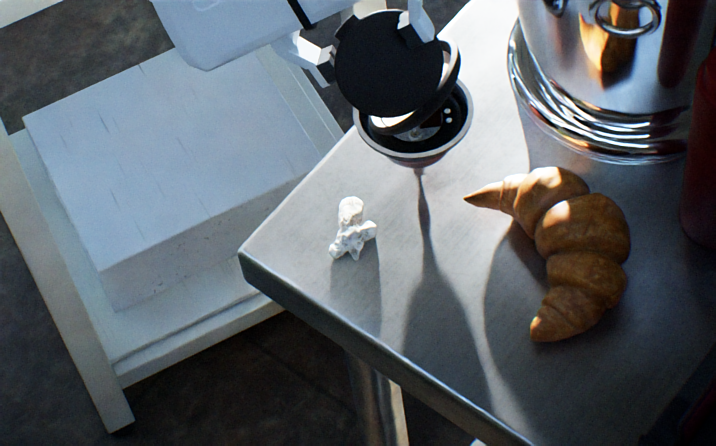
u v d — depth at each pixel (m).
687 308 1.089
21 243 1.668
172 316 1.964
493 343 1.095
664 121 1.141
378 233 1.161
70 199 1.967
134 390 2.078
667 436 1.005
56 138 2.027
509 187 1.132
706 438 1.001
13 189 1.601
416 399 2.013
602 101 1.127
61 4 2.501
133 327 1.962
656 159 1.155
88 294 2.000
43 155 2.014
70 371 2.109
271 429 2.017
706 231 1.098
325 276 1.145
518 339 1.094
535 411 1.060
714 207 1.071
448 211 1.163
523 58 1.206
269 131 1.985
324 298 1.135
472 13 1.270
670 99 1.112
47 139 2.028
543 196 1.106
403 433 1.402
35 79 2.418
